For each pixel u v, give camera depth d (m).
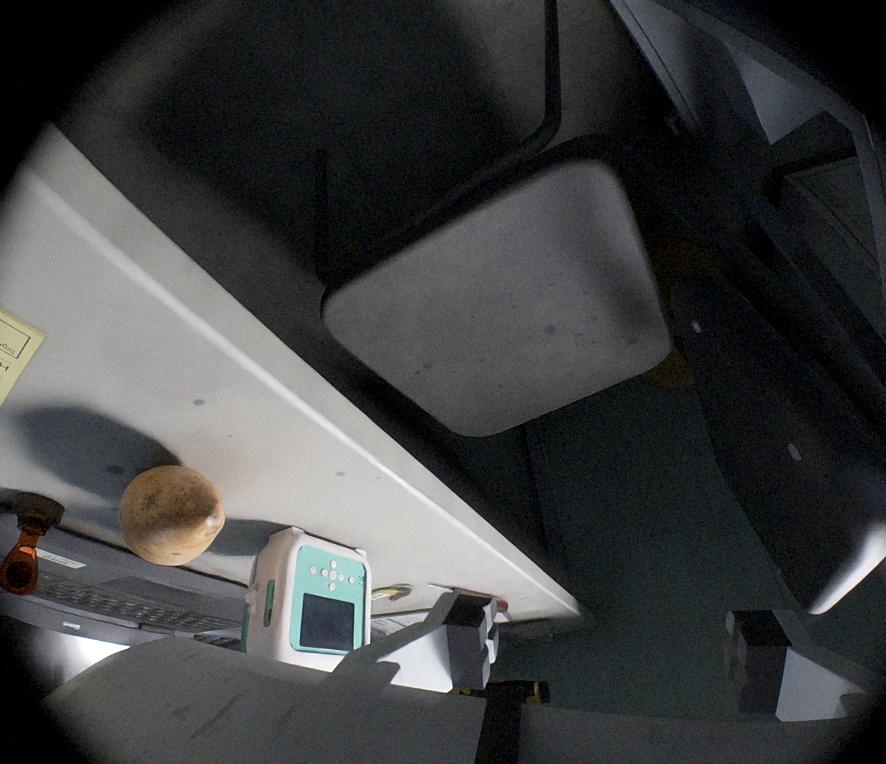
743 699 0.087
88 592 0.390
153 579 0.359
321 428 0.221
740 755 0.051
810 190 0.773
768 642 0.085
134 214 0.141
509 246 0.475
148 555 0.214
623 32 0.646
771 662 0.084
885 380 0.372
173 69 0.627
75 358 0.165
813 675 0.076
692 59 0.507
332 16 0.604
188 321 0.158
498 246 0.474
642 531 0.982
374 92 0.707
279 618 0.280
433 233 0.458
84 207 0.122
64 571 0.337
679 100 0.568
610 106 0.749
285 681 0.074
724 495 0.947
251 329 0.186
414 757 0.058
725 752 0.052
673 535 0.951
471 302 0.535
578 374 0.667
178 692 0.071
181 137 0.724
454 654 0.106
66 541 0.296
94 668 0.076
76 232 0.122
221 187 0.813
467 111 0.746
